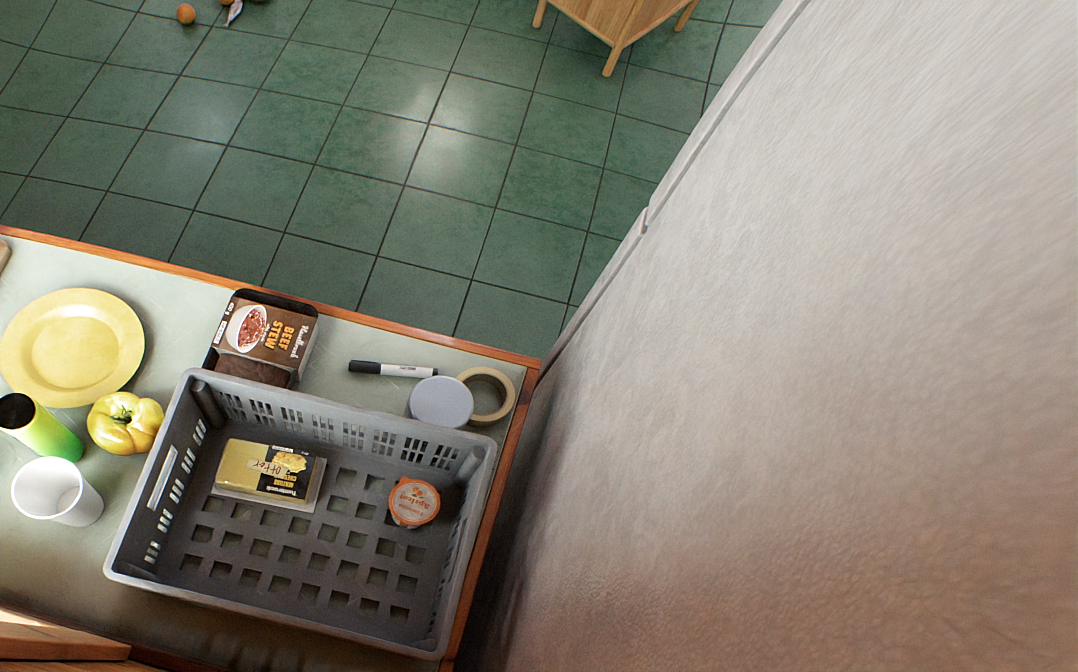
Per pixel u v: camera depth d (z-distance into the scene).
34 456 0.945
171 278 1.027
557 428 0.910
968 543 0.201
